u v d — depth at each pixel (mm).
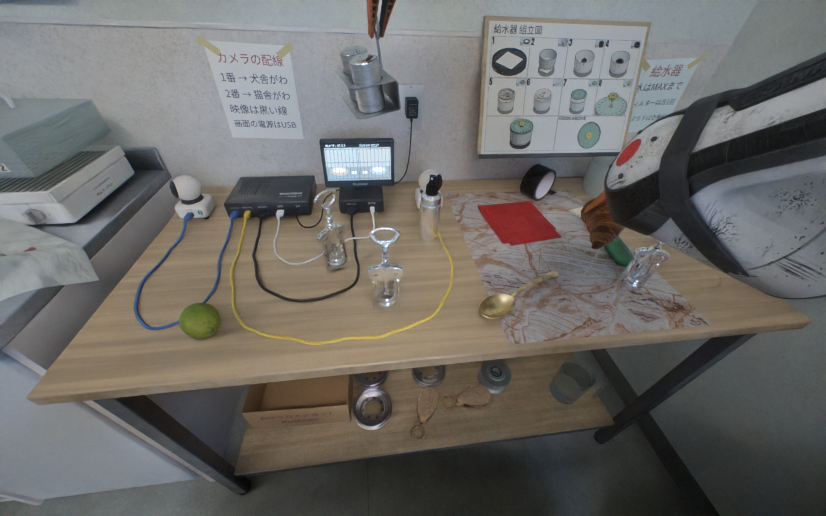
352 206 810
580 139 841
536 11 736
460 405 1068
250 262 672
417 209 861
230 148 857
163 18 660
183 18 664
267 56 726
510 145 822
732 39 833
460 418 1050
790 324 601
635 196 228
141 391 467
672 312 607
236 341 523
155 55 700
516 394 1121
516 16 737
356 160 773
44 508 954
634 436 1176
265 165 901
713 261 236
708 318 600
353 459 958
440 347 529
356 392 1104
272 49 719
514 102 786
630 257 729
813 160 144
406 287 633
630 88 812
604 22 751
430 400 1052
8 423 619
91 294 613
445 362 527
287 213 799
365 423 1003
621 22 756
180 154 850
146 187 783
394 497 1007
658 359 1116
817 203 192
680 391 1041
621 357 1286
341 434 999
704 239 216
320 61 748
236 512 964
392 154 777
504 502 1008
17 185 627
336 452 960
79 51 678
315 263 677
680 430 1049
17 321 484
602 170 1063
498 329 562
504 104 784
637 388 1215
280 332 540
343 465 1069
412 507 989
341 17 697
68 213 627
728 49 848
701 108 197
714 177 183
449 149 940
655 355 1127
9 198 589
